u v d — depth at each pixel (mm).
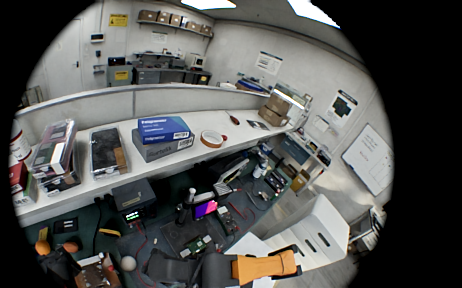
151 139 348
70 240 421
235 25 2464
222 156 1121
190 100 618
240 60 2825
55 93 1882
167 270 193
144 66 2728
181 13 2265
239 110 879
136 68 2450
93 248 440
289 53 1914
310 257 827
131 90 420
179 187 833
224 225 691
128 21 1844
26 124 218
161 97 519
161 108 558
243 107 906
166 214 691
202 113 684
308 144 1949
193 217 601
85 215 535
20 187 146
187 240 606
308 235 843
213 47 3260
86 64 1995
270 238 1182
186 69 3205
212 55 3402
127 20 1812
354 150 1530
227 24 2603
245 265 226
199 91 608
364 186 1447
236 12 1840
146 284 421
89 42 1693
